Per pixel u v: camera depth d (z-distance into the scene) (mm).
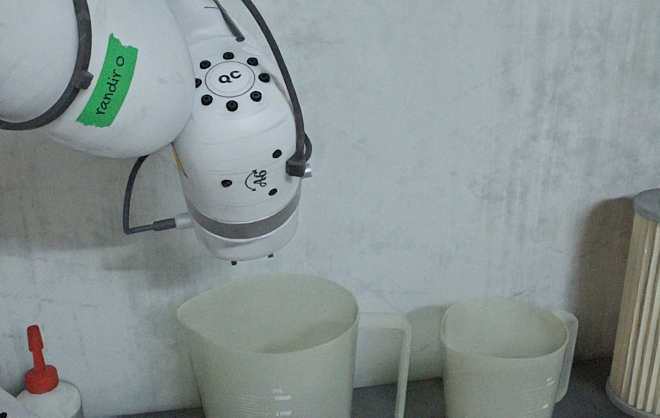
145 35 306
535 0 719
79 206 703
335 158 737
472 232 797
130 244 727
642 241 724
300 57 694
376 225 772
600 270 848
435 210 779
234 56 391
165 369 784
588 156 792
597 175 803
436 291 815
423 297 815
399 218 774
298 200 456
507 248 813
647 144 801
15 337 738
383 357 832
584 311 865
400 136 742
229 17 413
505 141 766
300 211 749
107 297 742
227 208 413
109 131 311
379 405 794
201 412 785
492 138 762
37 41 268
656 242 706
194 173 389
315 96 710
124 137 317
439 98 735
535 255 824
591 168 798
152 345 771
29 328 629
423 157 755
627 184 814
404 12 698
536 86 751
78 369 764
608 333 883
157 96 312
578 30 739
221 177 385
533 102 757
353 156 740
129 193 464
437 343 840
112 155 331
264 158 383
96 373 769
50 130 305
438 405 793
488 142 763
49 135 311
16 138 670
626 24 746
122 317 753
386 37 703
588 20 737
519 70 742
